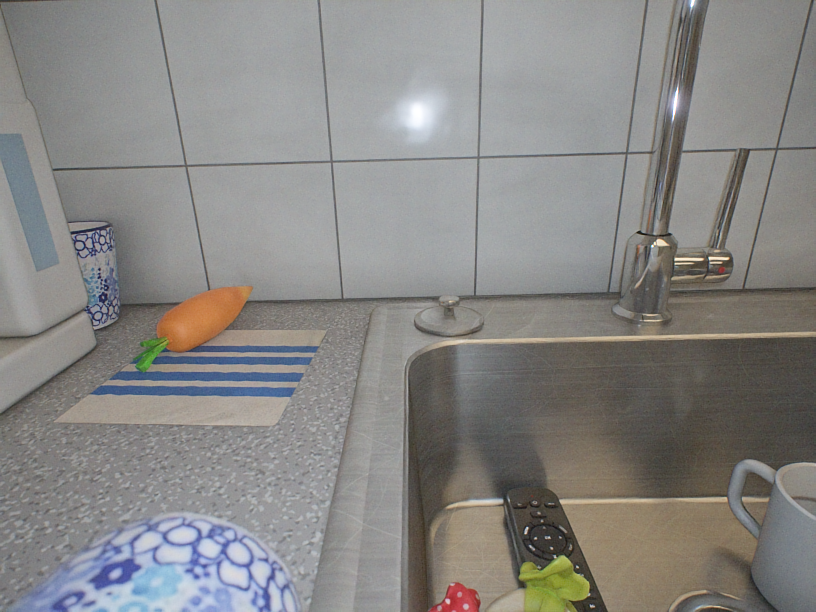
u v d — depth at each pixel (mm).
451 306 441
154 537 126
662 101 391
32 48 442
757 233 499
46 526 233
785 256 508
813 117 458
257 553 136
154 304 537
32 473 270
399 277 519
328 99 455
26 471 272
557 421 439
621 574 387
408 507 242
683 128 390
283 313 499
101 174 482
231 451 284
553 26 432
